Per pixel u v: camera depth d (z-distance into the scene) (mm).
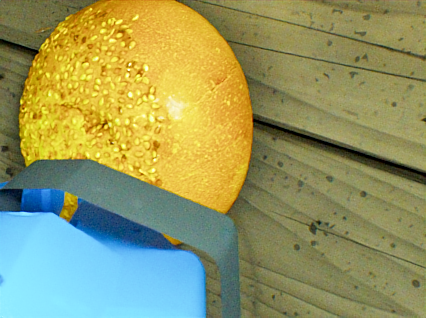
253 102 206
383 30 178
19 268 87
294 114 198
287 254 203
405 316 181
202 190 197
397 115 178
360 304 189
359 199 187
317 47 191
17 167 286
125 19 205
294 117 198
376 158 192
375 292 186
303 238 199
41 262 91
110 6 212
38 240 95
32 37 272
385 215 182
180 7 205
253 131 209
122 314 88
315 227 193
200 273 100
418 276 178
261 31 203
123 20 205
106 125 201
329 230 194
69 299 87
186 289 93
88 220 135
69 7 257
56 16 262
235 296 111
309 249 198
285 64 198
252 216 211
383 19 178
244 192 212
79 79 205
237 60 209
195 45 196
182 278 96
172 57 195
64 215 224
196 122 192
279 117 201
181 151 194
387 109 179
